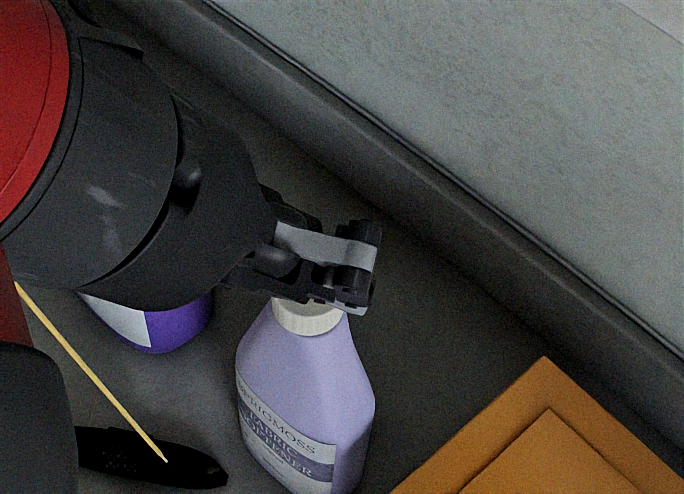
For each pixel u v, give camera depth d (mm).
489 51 612
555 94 595
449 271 773
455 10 609
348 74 735
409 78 687
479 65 627
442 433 711
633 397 711
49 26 262
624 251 643
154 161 301
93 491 682
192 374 725
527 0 560
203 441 702
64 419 175
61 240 289
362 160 767
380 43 684
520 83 611
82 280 315
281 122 816
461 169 713
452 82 657
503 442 588
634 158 582
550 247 698
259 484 689
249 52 780
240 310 751
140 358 730
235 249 351
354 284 369
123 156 288
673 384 667
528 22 571
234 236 348
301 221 371
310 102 765
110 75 284
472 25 607
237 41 783
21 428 161
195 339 739
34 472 163
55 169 268
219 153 337
